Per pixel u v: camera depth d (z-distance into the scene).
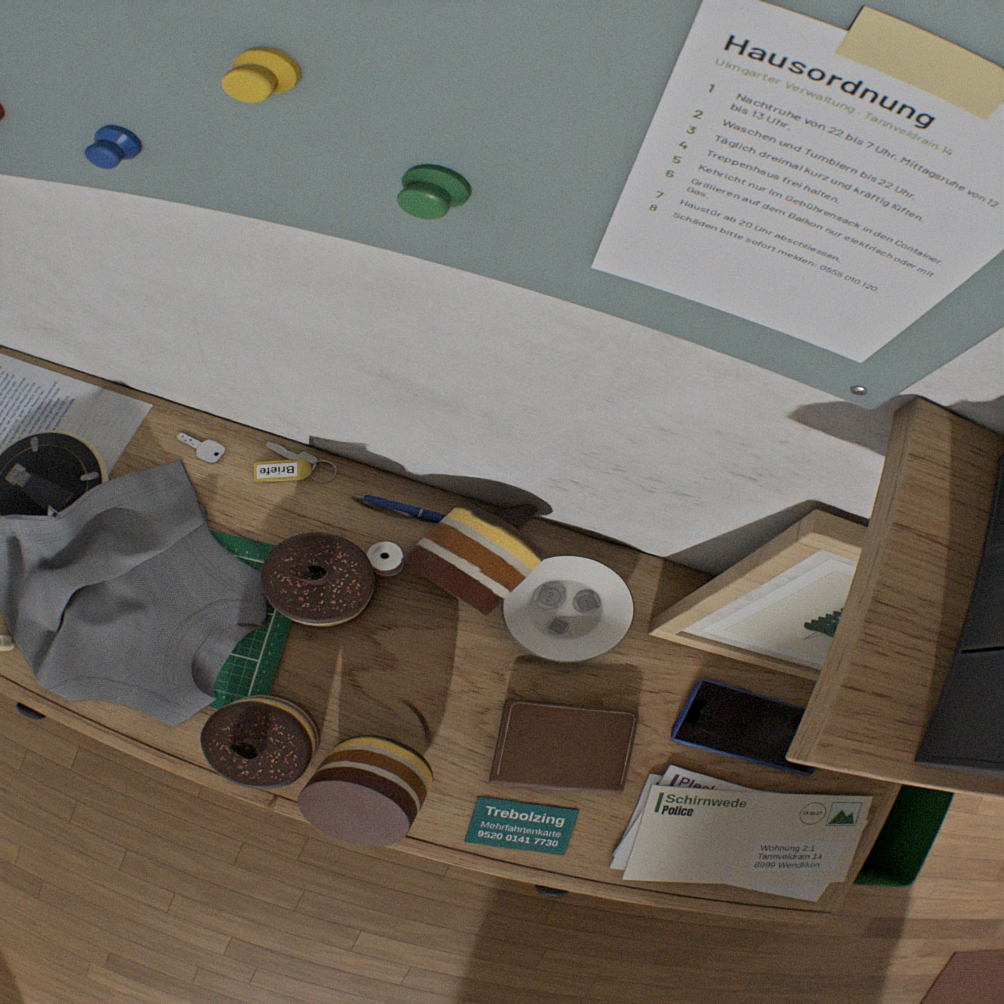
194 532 0.636
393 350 0.415
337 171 0.243
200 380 0.584
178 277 0.392
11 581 0.602
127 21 0.166
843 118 0.150
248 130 0.226
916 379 0.259
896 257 0.196
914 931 1.292
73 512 0.585
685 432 0.403
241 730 0.522
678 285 0.255
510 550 0.580
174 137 0.238
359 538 0.658
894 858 1.130
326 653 0.624
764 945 1.265
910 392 0.284
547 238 0.253
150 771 1.263
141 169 0.266
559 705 0.616
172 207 0.311
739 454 0.408
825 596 0.504
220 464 0.664
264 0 0.154
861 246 0.198
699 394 0.354
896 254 0.195
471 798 0.598
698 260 0.236
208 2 0.156
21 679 0.577
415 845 0.580
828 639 0.574
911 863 1.074
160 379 0.618
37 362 0.672
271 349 0.468
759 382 0.323
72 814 1.205
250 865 1.227
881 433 0.327
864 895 1.320
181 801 1.253
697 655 0.659
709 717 0.633
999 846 1.379
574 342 0.343
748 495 0.464
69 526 0.586
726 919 1.283
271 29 0.168
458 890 1.260
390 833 0.507
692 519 0.549
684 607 0.591
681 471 0.462
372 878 1.250
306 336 0.430
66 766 1.238
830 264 0.213
